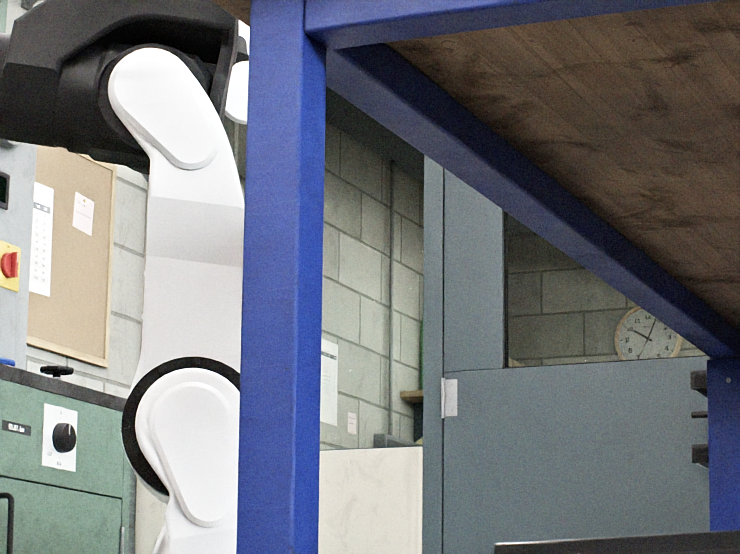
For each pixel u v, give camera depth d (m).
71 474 3.608
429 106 1.400
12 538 3.320
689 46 1.326
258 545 1.131
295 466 1.135
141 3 1.902
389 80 1.329
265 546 1.129
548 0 1.131
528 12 1.152
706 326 2.229
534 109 1.483
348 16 1.184
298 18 1.198
